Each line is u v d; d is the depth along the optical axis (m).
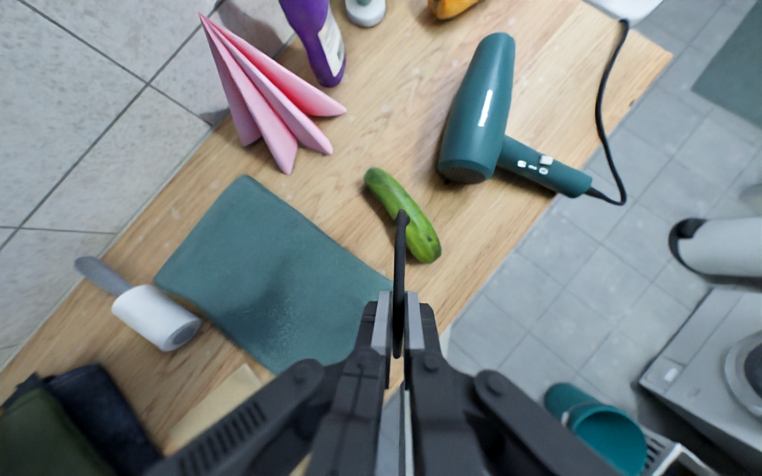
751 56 1.179
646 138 1.191
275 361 0.320
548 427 0.055
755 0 1.214
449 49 0.368
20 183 0.262
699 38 1.218
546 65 0.353
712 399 0.852
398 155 0.358
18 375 0.374
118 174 0.329
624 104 0.338
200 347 0.354
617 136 1.203
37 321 0.376
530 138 0.344
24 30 0.203
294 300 0.329
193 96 0.338
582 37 0.352
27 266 0.317
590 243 1.163
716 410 0.827
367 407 0.059
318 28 0.281
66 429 0.304
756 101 1.154
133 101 0.290
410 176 0.353
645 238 1.145
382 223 0.350
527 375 1.128
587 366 1.111
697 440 1.045
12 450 0.301
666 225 1.143
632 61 0.343
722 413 0.812
